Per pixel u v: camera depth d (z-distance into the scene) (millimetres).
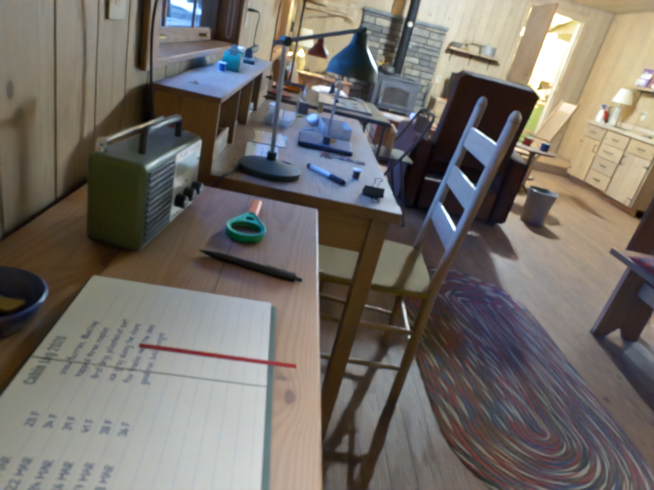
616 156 5924
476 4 7123
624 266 3752
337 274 1467
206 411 374
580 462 1599
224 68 1384
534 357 2156
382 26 7181
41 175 657
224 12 2021
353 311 1249
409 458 1453
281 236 745
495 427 1663
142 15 914
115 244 583
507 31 7294
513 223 4132
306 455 373
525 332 2354
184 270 584
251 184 1076
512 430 1669
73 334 417
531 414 1775
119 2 784
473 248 3311
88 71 737
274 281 612
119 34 828
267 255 674
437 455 1490
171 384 392
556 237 4051
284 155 1363
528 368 2060
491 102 3406
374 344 1970
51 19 605
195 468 326
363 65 1155
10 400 340
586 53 7465
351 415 1565
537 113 9738
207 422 365
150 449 331
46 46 606
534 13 6996
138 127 628
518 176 3696
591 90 7463
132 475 310
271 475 349
